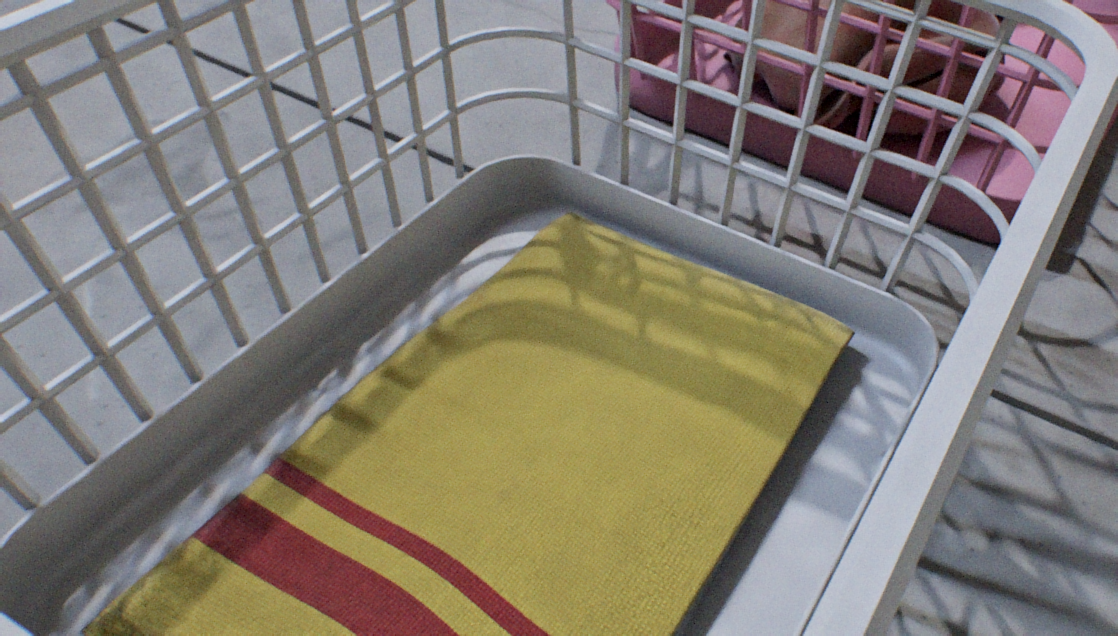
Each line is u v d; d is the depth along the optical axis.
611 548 0.446
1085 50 0.436
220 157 0.460
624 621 0.422
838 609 0.220
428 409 0.500
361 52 0.517
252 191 0.640
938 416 0.264
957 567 0.480
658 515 0.460
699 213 0.665
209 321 0.554
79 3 0.382
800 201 0.685
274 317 0.561
